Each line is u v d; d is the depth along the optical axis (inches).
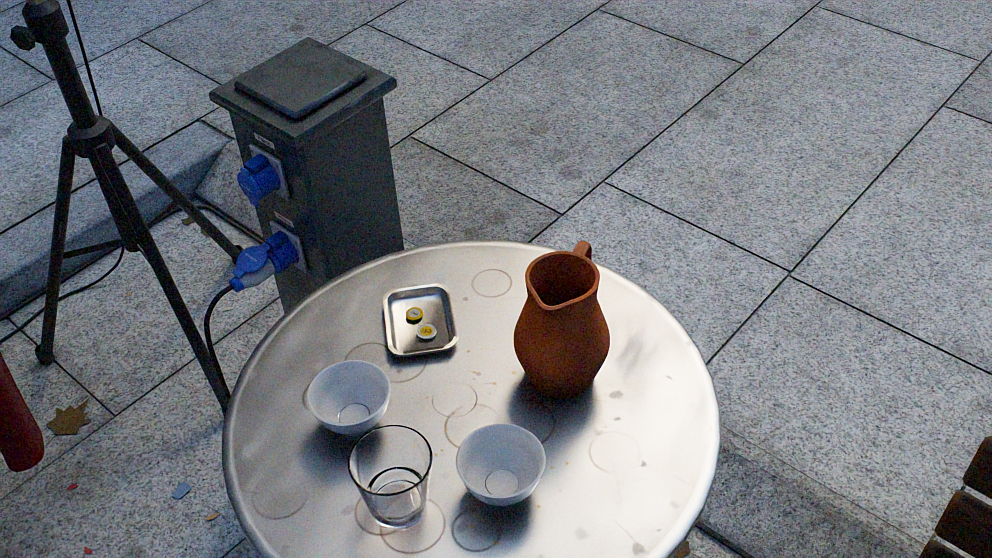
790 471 72.39
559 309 41.82
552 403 46.56
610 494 42.84
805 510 70.74
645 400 46.46
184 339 89.95
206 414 83.60
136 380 86.65
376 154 66.27
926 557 47.56
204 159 103.55
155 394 85.42
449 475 43.91
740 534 71.96
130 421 83.39
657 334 49.41
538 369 44.52
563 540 41.33
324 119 60.29
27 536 75.69
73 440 82.18
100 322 91.97
